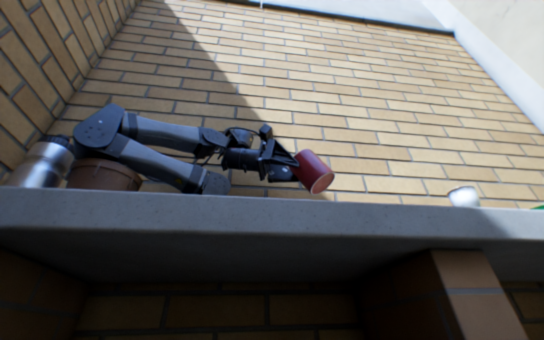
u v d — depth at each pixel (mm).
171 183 560
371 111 1080
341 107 1062
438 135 1049
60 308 453
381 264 481
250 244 357
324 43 1384
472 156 1000
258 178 786
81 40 907
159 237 323
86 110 846
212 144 634
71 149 524
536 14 1232
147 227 310
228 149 676
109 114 511
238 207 344
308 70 1198
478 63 1525
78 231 299
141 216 317
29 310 384
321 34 1450
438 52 1536
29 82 700
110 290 551
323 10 1592
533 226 402
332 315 586
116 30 1148
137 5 1328
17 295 361
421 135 1037
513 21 1337
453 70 1421
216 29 1300
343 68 1262
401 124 1055
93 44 980
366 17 1628
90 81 931
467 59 1537
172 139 588
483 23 1508
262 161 611
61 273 450
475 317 343
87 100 873
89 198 321
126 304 540
